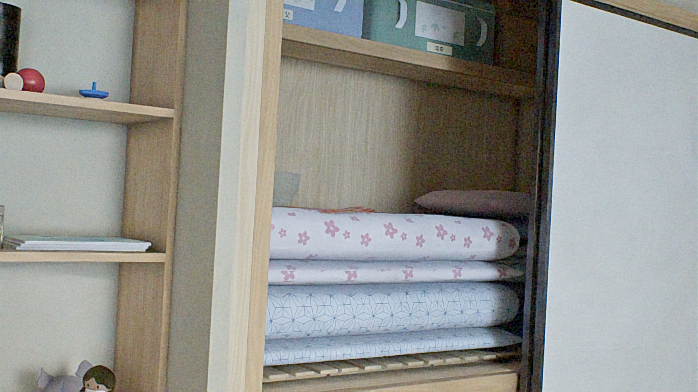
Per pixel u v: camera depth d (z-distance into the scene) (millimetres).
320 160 2953
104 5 1959
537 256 2235
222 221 1612
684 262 2601
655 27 2482
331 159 2982
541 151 2233
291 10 2432
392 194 3156
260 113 1659
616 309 2395
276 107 1680
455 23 2840
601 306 2352
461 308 2304
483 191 2874
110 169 1976
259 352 1668
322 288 2092
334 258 2087
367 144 3079
